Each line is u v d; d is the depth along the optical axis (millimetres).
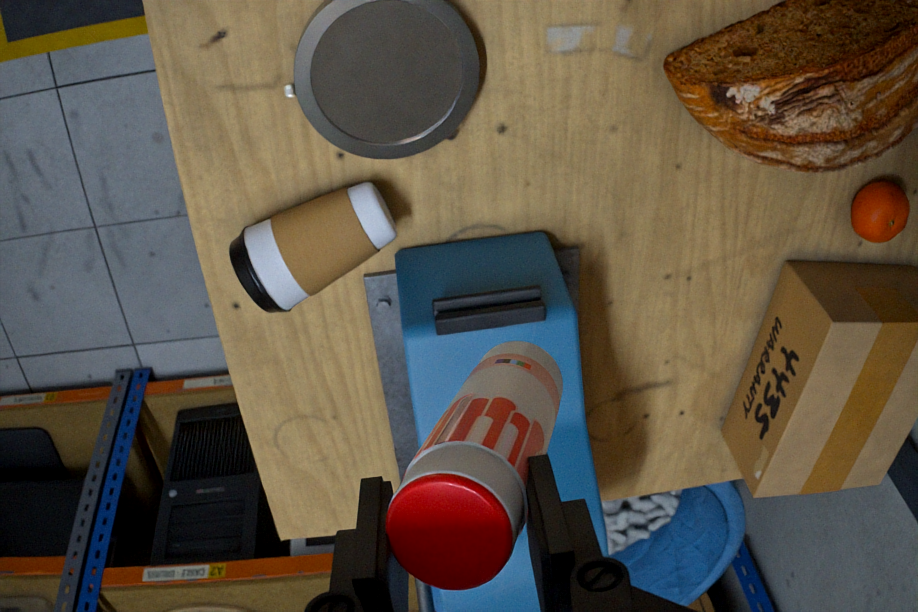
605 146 573
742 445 723
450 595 508
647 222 616
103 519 1394
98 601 1255
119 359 1694
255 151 539
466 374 525
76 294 1582
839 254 661
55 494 1587
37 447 1667
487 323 516
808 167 513
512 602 517
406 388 674
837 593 1004
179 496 1462
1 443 1647
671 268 645
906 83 453
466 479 168
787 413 647
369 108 516
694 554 1085
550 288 542
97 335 1649
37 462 1693
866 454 689
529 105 547
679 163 589
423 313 530
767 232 637
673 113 564
